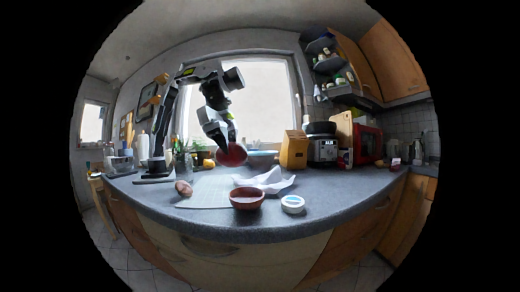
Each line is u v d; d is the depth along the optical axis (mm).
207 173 477
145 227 150
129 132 369
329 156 432
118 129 701
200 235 127
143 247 161
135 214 148
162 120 305
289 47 676
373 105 505
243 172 504
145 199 153
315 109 702
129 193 143
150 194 184
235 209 189
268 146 770
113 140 708
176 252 153
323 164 458
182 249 151
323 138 449
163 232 149
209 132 178
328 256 155
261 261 151
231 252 135
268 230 129
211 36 662
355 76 394
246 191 240
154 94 668
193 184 316
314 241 149
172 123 758
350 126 419
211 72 216
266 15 466
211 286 167
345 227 149
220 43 672
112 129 697
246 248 148
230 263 152
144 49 397
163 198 186
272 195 250
